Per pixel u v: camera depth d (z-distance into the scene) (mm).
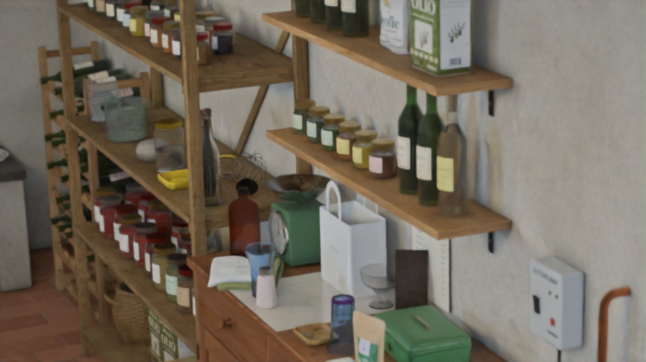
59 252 7168
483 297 4146
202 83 4891
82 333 6475
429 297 4415
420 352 3973
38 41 7605
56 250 7216
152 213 6113
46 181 7789
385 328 4107
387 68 4003
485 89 3828
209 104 5912
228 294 4579
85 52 7062
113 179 6675
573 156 3650
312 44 4945
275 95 5292
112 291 7259
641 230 3438
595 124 3546
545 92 3725
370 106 4619
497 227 3938
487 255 4096
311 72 4982
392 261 4624
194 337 5207
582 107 3586
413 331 4046
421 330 4051
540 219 3827
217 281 4617
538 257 3859
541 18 3697
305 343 4204
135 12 5476
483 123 4018
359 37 4362
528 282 3920
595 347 3674
